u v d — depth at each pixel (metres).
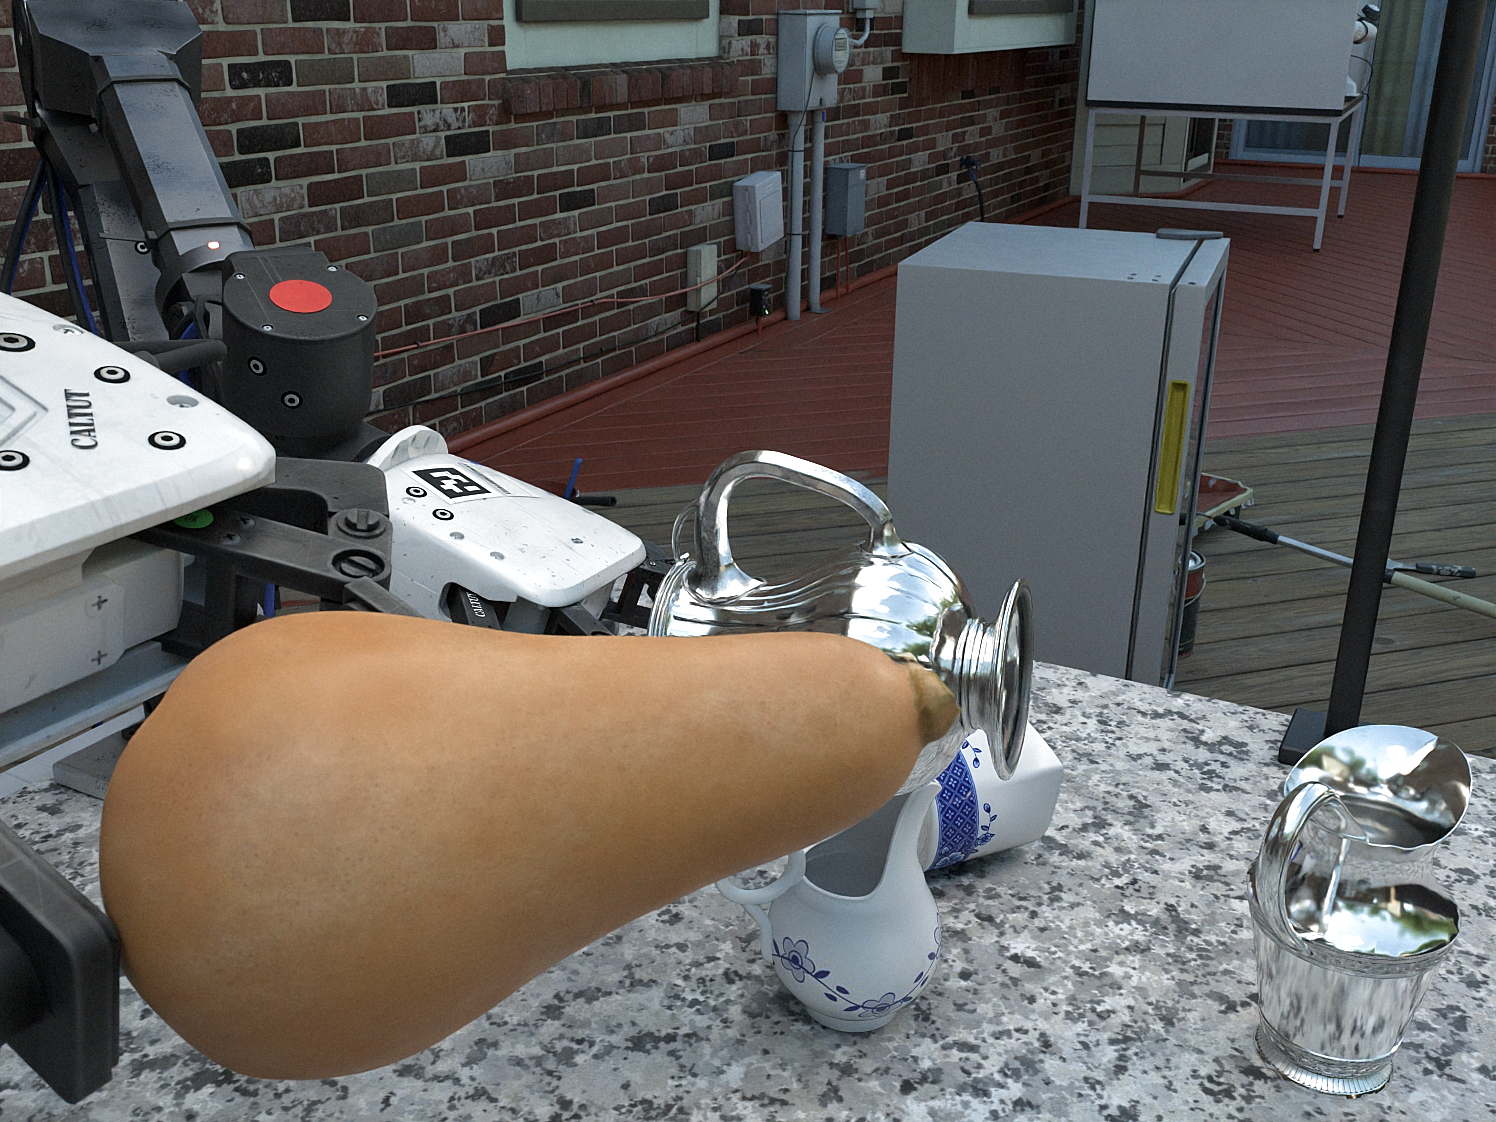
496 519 0.582
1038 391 2.217
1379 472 0.827
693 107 5.106
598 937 0.214
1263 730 0.926
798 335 5.702
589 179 4.617
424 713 0.195
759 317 5.669
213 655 0.204
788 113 5.685
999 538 2.318
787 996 0.675
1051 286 2.158
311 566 0.264
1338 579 3.363
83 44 0.746
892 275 6.940
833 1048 0.642
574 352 4.713
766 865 0.776
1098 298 2.140
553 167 4.443
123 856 0.188
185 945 0.184
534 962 0.207
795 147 5.716
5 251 2.871
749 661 0.213
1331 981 0.589
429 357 4.073
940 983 0.685
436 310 4.065
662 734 0.204
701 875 0.211
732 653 0.214
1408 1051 0.645
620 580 1.150
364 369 0.585
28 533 0.232
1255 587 3.312
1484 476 4.102
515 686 0.202
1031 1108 0.609
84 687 0.265
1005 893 0.755
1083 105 9.286
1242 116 7.642
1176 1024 0.660
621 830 0.201
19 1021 0.192
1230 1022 0.661
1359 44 8.619
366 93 3.678
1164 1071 0.631
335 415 0.584
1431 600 3.253
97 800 0.831
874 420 4.574
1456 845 0.802
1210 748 0.903
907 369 2.279
